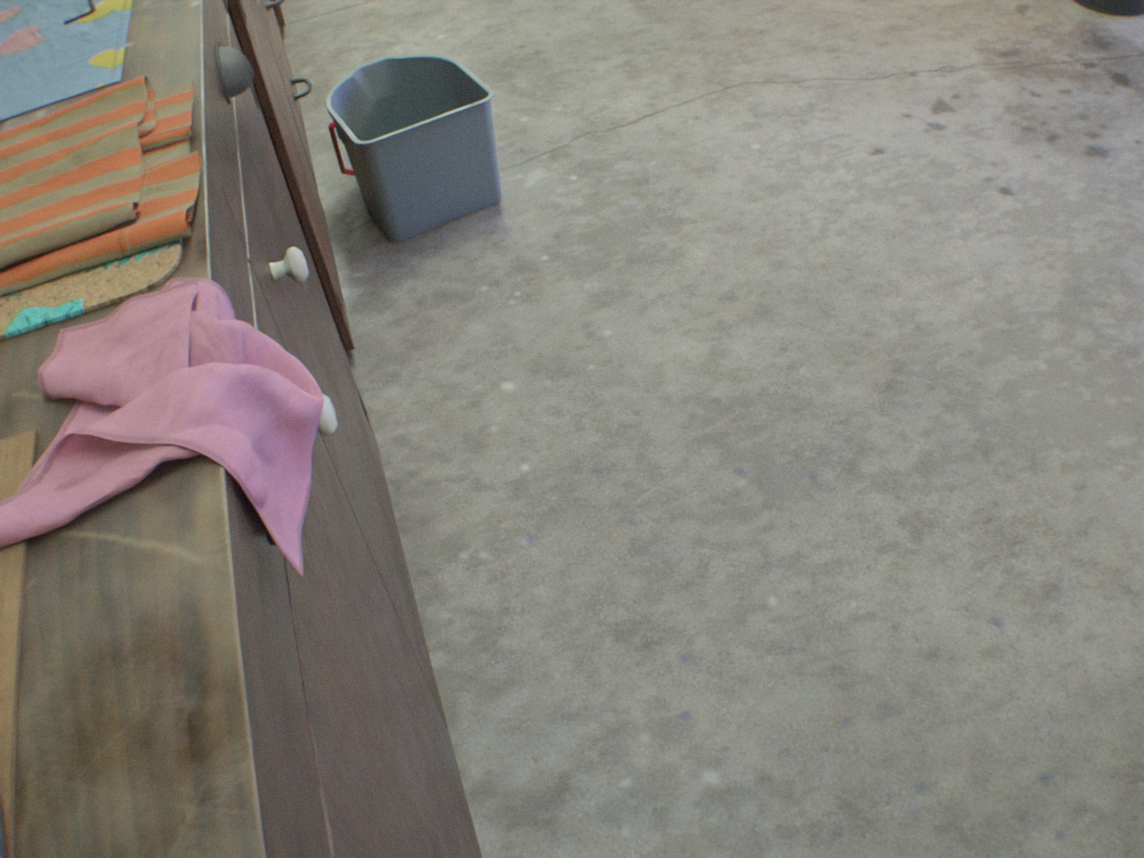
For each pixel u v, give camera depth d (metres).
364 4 3.193
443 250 2.166
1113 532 1.459
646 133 2.395
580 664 1.436
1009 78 2.407
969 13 2.677
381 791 0.664
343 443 1.161
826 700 1.345
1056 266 1.893
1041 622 1.375
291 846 0.384
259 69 1.528
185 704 0.395
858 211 2.085
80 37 0.921
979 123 2.273
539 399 1.816
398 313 2.036
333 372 1.307
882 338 1.814
